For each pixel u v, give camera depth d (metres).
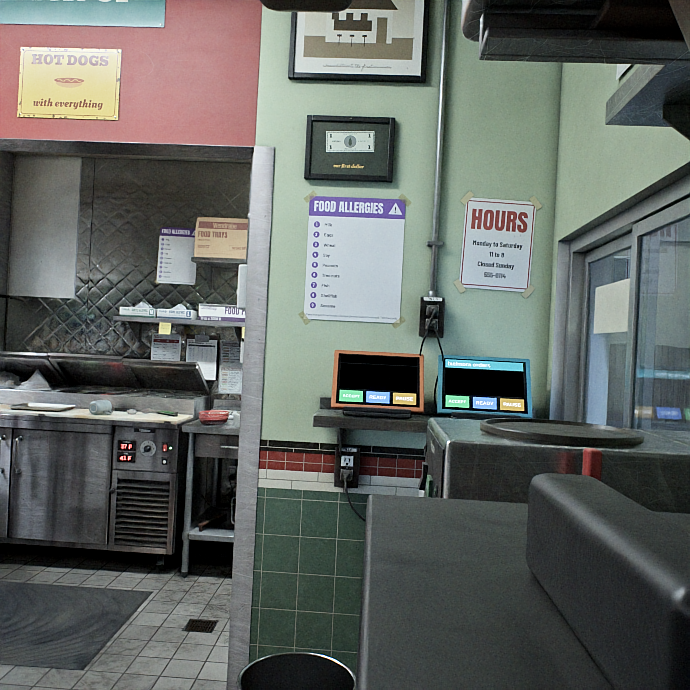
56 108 1.950
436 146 1.890
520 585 0.145
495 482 0.591
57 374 4.490
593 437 0.612
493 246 1.876
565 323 1.818
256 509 1.908
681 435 0.733
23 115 1.955
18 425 3.914
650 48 0.226
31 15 1.956
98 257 4.675
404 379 1.780
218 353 4.622
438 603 0.132
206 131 1.927
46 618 3.236
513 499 0.590
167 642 3.053
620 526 0.106
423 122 1.893
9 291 4.709
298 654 0.826
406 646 0.112
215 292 4.627
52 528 3.922
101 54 1.943
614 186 1.395
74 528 3.915
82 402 4.254
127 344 4.659
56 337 4.688
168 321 4.356
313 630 1.896
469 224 1.881
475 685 0.100
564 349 1.815
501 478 0.591
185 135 1.931
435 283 1.869
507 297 1.875
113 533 3.913
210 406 4.622
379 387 1.769
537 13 0.236
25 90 1.955
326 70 1.896
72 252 4.686
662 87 0.685
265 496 1.907
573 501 0.126
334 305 1.900
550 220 1.870
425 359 1.887
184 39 1.933
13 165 4.715
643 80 0.688
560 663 0.109
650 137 1.217
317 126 1.896
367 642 0.113
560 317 1.819
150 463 3.904
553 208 1.870
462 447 0.593
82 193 4.686
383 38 1.888
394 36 1.886
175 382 4.506
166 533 3.902
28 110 1.954
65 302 4.687
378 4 1.889
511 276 1.873
